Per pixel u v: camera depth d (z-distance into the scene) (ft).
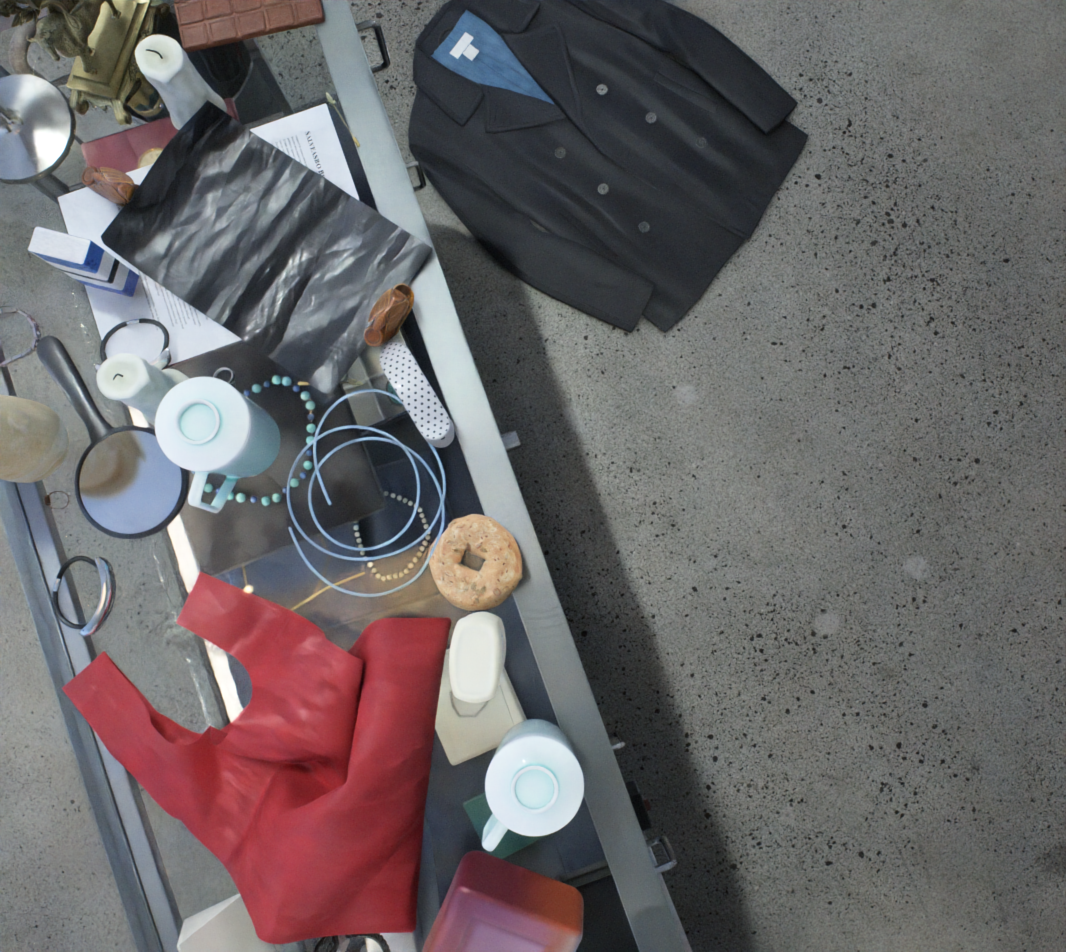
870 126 6.454
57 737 6.123
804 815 6.078
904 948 6.008
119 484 3.029
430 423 2.968
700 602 6.191
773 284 6.364
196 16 3.171
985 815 6.076
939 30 6.511
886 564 6.209
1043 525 6.229
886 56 6.495
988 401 6.297
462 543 2.979
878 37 6.507
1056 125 6.454
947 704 6.134
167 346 3.086
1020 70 6.487
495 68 6.466
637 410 6.295
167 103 2.968
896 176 6.425
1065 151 6.439
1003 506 6.240
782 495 6.247
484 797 4.205
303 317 3.095
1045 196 6.413
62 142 3.128
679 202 6.359
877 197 6.413
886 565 6.209
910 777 6.097
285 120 3.162
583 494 6.249
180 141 3.071
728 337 6.334
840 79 6.482
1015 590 6.194
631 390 6.306
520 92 6.443
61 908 6.033
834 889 6.039
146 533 3.013
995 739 6.116
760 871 6.050
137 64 3.098
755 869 6.051
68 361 3.063
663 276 6.328
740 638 6.171
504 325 6.343
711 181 6.345
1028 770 6.099
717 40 6.429
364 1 6.532
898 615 6.182
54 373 3.057
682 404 6.298
